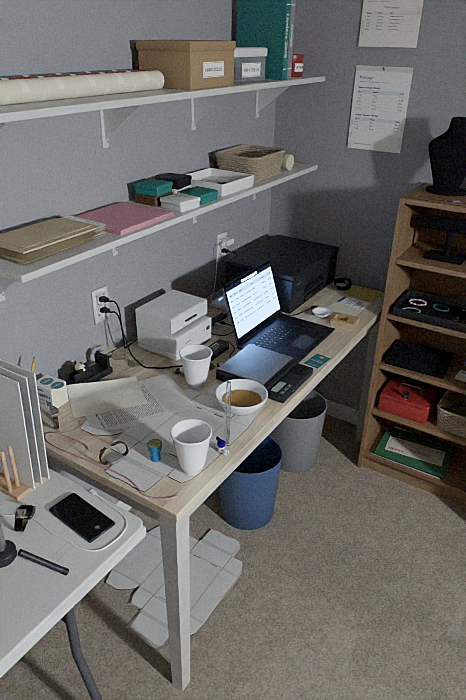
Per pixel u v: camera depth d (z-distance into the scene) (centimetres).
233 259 228.7
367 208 236.3
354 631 185.1
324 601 194.7
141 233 154.6
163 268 206.6
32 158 147.3
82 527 124.0
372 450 251.1
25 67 138.5
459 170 196.9
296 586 199.9
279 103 239.2
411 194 201.4
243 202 240.4
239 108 219.0
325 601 194.7
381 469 251.0
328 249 240.8
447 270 199.6
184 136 196.1
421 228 224.6
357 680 171.1
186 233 212.5
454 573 205.6
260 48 183.7
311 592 197.8
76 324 177.3
